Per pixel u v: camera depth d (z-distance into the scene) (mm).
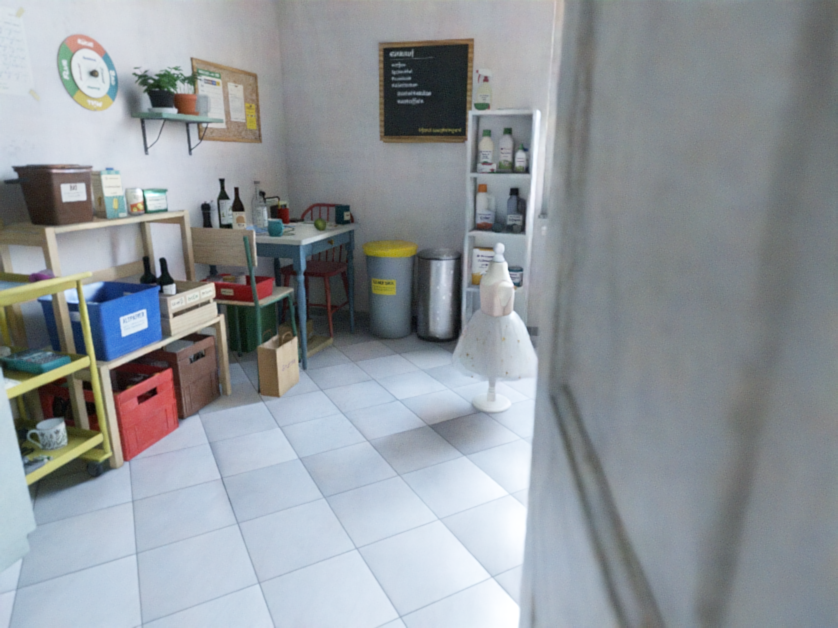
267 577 1579
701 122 140
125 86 2499
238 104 3297
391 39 3485
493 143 3395
